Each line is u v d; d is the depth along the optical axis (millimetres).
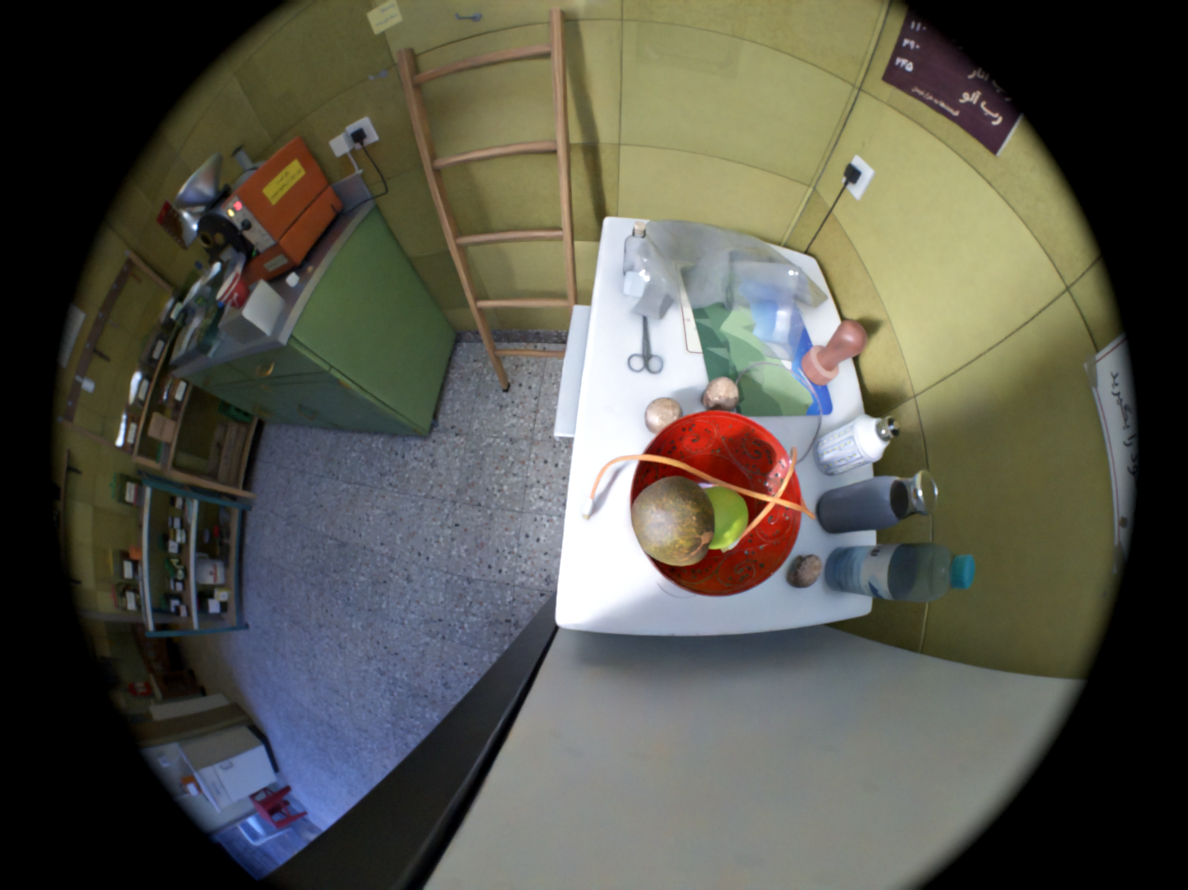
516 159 541
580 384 421
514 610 1094
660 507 231
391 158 465
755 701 218
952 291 196
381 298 776
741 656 346
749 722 182
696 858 52
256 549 1134
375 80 221
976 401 187
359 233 586
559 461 1247
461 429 1295
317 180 401
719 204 619
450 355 1401
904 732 86
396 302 856
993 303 126
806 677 246
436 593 1109
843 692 188
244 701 774
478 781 114
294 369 602
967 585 116
